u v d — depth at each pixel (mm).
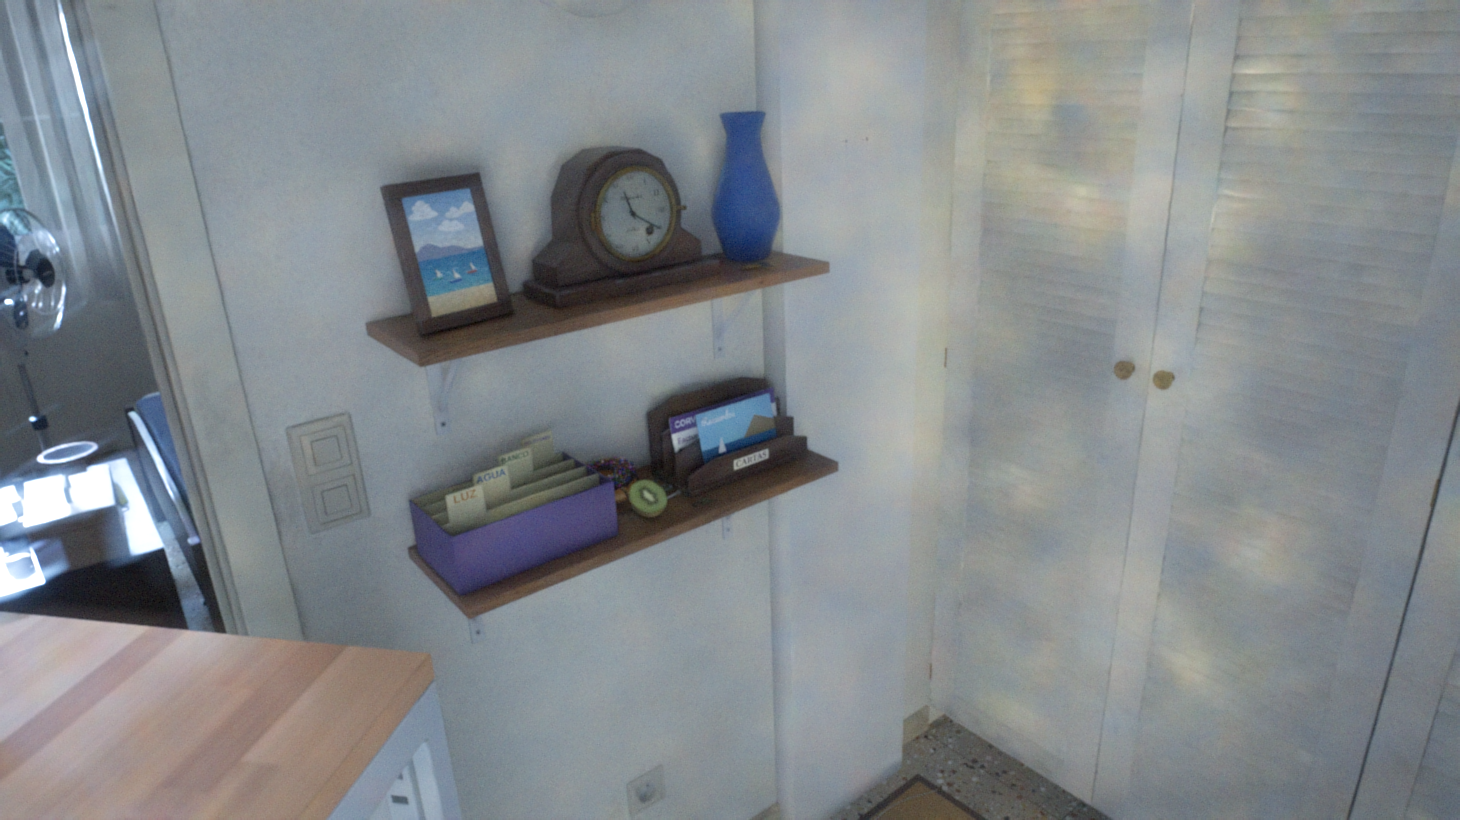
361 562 1276
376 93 1129
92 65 946
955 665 2186
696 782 1833
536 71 1249
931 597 2184
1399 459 1330
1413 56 1204
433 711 950
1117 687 1830
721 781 1880
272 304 1118
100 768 795
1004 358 1850
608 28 1298
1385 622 1401
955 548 2086
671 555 1633
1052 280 1729
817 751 1958
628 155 1229
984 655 2114
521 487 1281
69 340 3880
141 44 958
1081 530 1811
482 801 1513
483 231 1165
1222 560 1592
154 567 2436
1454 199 1199
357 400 1214
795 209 1524
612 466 1439
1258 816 1657
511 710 1502
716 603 1735
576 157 1258
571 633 1539
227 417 1108
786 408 1632
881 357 1755
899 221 1688
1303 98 1318
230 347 1090
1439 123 1197
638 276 1279
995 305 1835
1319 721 1529
